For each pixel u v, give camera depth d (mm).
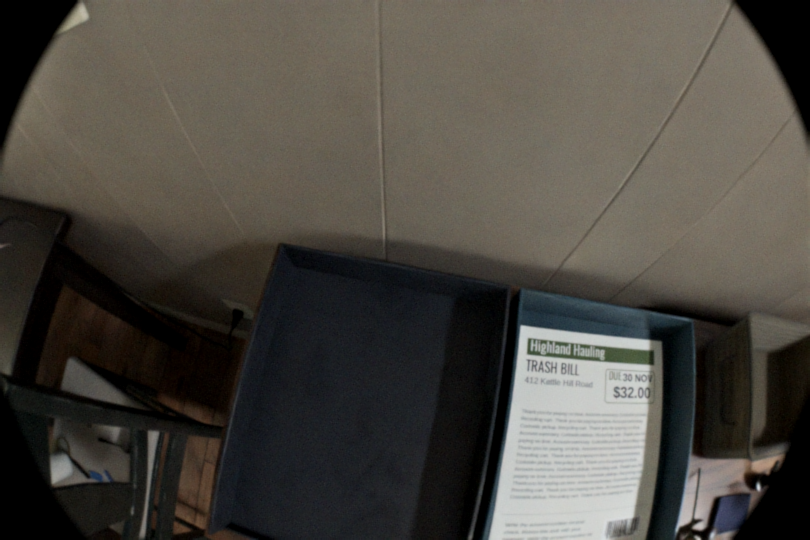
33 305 451
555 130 248
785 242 252
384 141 297
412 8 185
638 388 391
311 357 405
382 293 440
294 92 260
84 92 258
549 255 401
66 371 664
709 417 357
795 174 179
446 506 339
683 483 293
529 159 281
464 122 262
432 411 384
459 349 414
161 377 1129
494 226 375
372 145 304
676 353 397
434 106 254
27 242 492
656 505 323
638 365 404
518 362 407
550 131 250
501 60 207
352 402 386
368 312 429
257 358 376
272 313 404
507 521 329
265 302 379
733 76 147
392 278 425
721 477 329
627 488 337
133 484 468
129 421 478
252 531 313
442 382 398
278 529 318
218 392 1127
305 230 458
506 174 303
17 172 441
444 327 424
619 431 369
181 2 180
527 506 336
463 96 241
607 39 169
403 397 390
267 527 317
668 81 177
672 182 254
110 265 868
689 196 260
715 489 322
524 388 394
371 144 303
